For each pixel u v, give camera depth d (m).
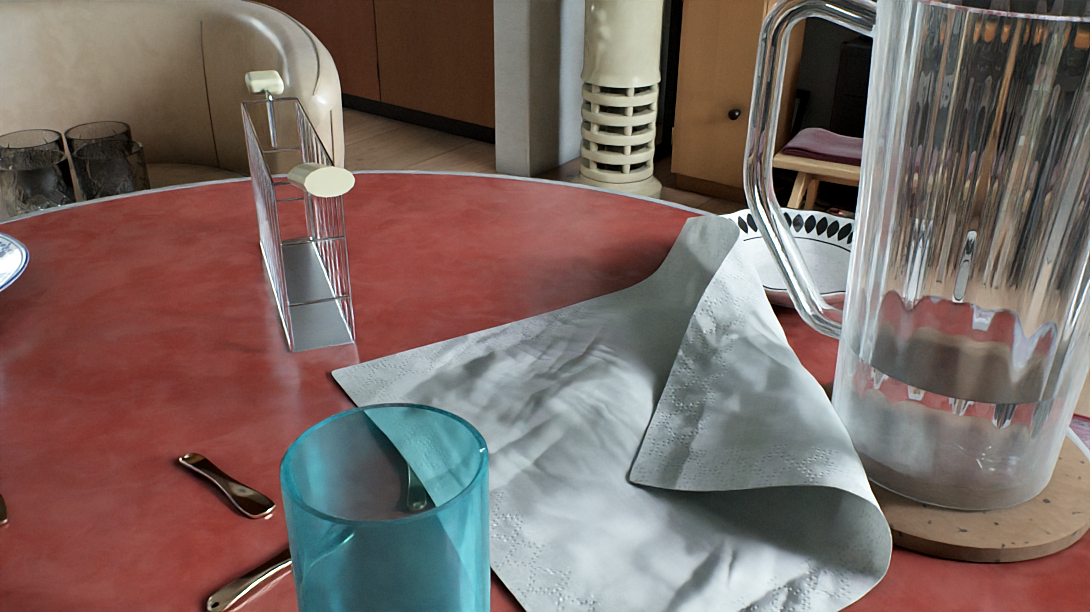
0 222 0.693
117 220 0.700
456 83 2.974
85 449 0.457
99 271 0.625
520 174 2.786
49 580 0.382
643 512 0.417
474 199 0.746
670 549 0.398
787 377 0.460
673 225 0.705
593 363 0.499
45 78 1.492
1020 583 0.386
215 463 0.448
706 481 0.420
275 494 0.429
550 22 2.659
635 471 0.434
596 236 0.685
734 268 0.519
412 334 0.557
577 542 0.398
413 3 2.958
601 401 0.466
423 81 3.049
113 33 1.499
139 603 0.371
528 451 0.447
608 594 0.375
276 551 0.397
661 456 0.440
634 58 2.397
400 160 2.908
